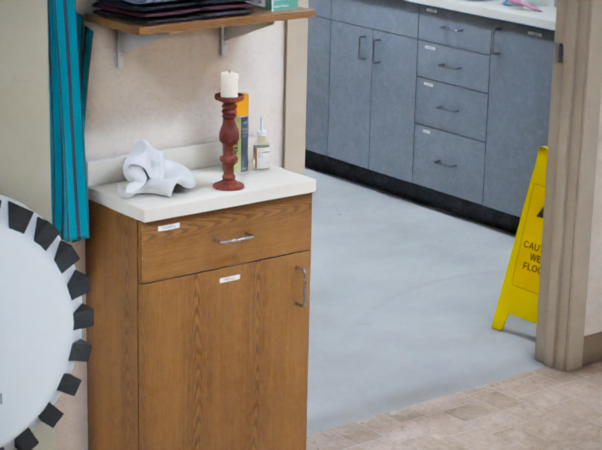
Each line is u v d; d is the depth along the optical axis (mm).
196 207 4047
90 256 4184
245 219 4162
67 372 764
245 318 4235
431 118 7052
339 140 7548
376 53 7260
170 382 4138
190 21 3951
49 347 745
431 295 6112
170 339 4107
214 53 4300
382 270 6382
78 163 3986
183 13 3937
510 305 5732
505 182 6770
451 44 6889
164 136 4265
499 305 5770
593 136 5224
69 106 3953
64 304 745
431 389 5242
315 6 7532
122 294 4093
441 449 4807
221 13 4004
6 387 735
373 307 5973
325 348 5569
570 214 5284
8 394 737
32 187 747
